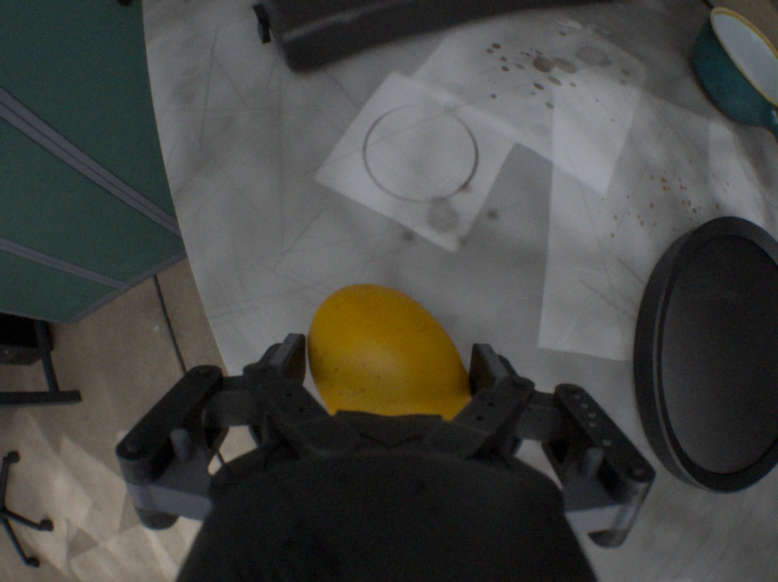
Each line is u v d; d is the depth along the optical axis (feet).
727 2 0.846
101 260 2.903
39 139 1.457
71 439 3.483
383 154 0.751
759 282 0.664
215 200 0.737
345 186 0.741
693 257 0.676
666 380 0.636
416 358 0.515
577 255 0.722
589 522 0.277
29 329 3.275
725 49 0.614
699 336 0.646
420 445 0.332
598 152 0.759
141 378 3.619
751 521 0.622
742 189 0.756
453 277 0.714
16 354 3.098
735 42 0.734
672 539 0.627
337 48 0.720
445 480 0.165
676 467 0.598
